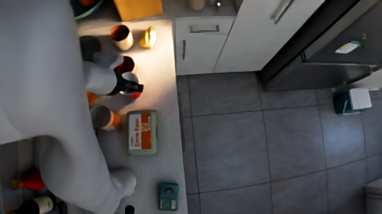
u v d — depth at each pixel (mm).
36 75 74
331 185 1598
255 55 1335
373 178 1617
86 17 846
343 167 1633
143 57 814
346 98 1552
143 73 801
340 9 702
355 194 1583
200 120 1672
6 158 548
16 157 603
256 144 1651
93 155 191
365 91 1506
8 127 80
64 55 86
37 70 74
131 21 845
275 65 1431
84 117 133
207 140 1644
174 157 745
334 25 767
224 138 1651
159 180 728
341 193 1584
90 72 432
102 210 353
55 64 81
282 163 1627
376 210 1365
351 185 1600
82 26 836
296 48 1126
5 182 522
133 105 776
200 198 1556
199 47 1182
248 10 852
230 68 1542
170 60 815
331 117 1722
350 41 802
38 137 736
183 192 723
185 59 1328
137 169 732
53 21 76
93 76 438
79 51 110
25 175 639
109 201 357
